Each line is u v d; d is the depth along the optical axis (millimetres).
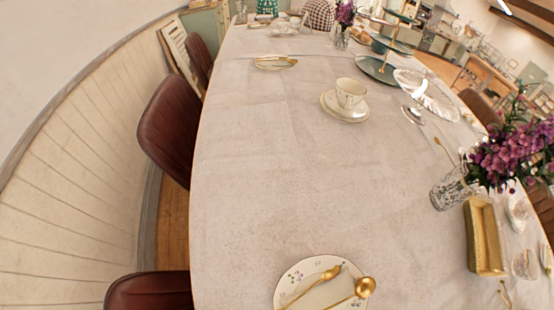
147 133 397
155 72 1076
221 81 545
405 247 271
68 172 357
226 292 229
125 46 656
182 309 322
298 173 361
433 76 589
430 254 256
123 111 738
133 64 777
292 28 944
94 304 299
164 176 1166
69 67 333
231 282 240
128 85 760
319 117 455
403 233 288
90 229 424
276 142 403
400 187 347
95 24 402
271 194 334
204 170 355
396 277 240
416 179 359
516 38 1936
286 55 668
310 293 227
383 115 481
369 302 219
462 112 570
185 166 578
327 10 840
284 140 407
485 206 287
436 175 366
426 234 282
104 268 431
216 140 400
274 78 557
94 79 475
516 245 215
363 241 284
